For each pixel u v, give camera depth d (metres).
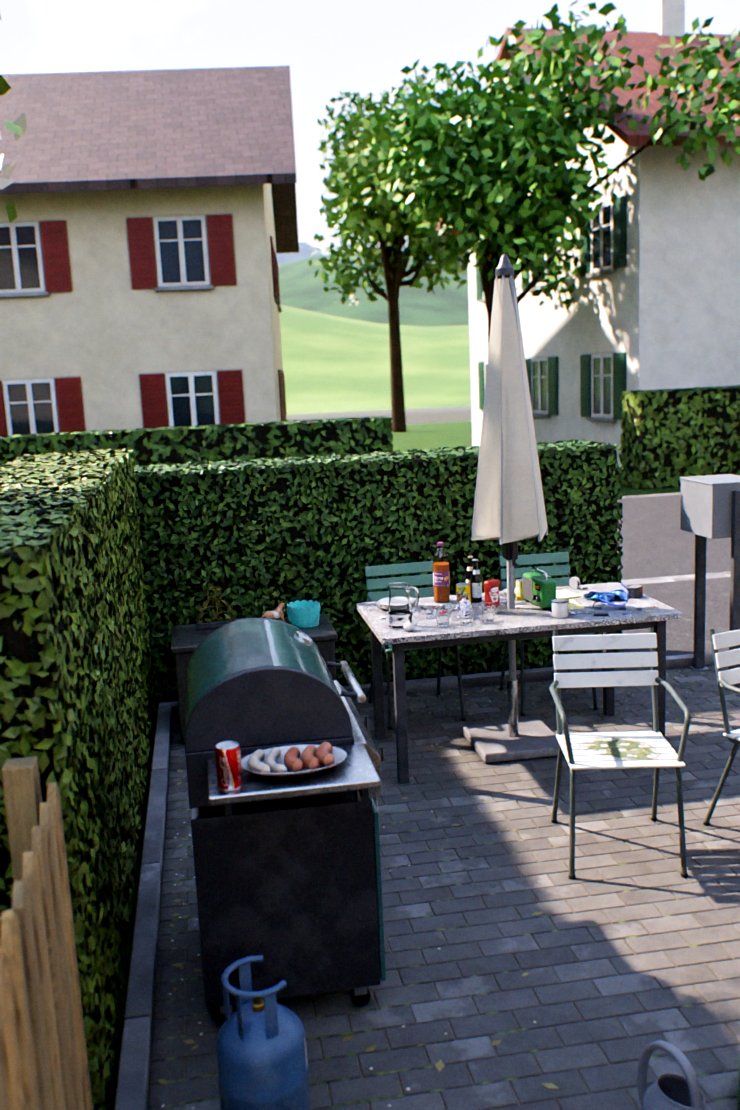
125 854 3.825
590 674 4.285
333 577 6.293
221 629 3.541
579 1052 2.970
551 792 4.791
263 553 6.200
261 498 6.141
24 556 2.354
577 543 6.516
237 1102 2.557
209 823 3.008
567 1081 2.852
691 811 4.526
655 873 3.993
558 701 4.047
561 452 6.409
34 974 1.932
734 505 5.957
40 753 2.449
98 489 3.828
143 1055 2.951
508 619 5.031
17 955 1.794
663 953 3.448
